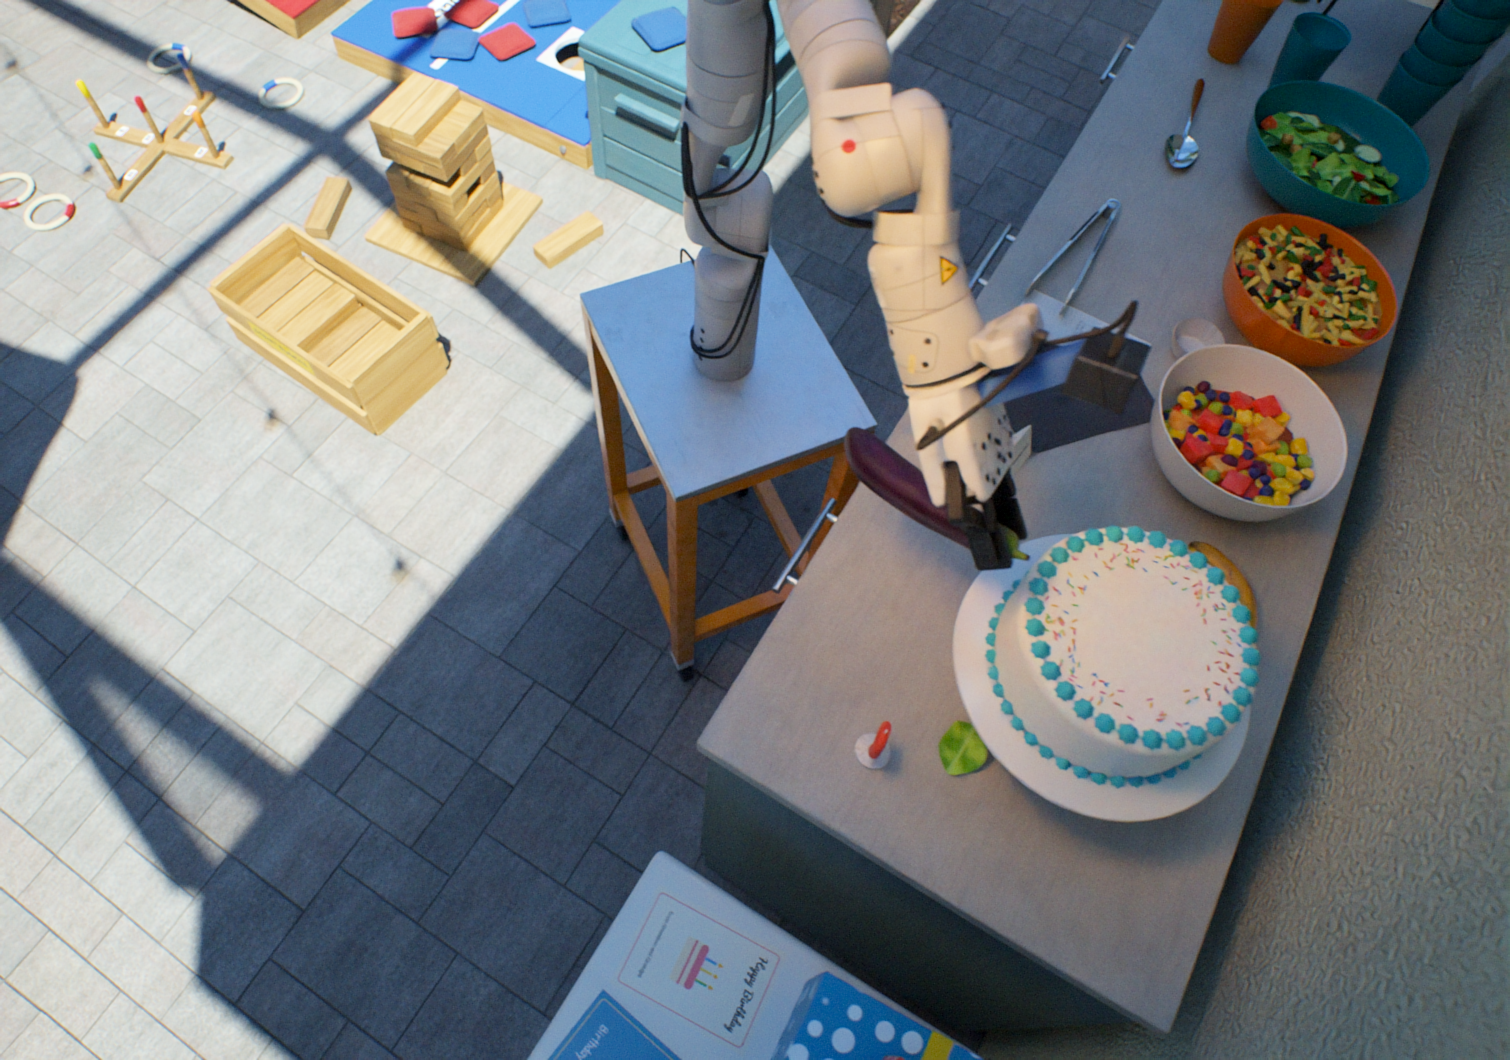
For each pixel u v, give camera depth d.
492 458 2.209
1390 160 1.416
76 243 2.466
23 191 2.548
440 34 2.734
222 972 1.683
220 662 1.954
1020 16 3.081
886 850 0.964
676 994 1.046
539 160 2.667
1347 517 1.333
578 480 2.193
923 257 0.714
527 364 2.339
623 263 2.505
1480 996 0.637
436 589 2.051
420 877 1.779
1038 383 0.734
